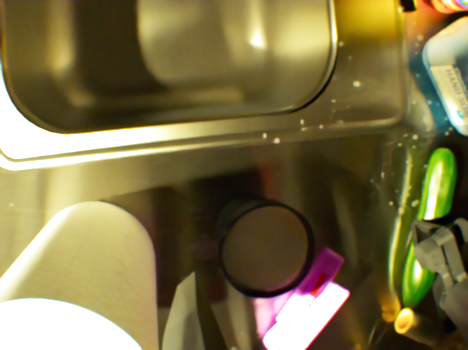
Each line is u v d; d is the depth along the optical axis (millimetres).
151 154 419
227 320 466
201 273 452
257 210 360
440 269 387
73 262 251
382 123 463
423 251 382
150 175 425
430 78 470
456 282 403
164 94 589
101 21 564
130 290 259
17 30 411
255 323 474
